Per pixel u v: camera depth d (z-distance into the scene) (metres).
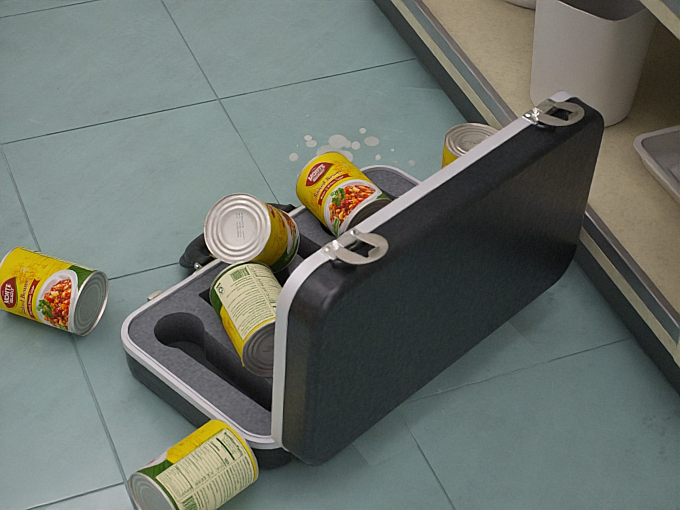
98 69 1.975
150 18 2.075
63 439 1.481
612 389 1.558
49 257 1.583
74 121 1.885
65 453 1.467
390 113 1.921
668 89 1.794
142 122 1.888
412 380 1.434
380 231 1.283
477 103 1.775
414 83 1.974
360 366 1.329
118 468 1.455
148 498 1.381
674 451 1.495
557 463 1.478
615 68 1.657
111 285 1.655
